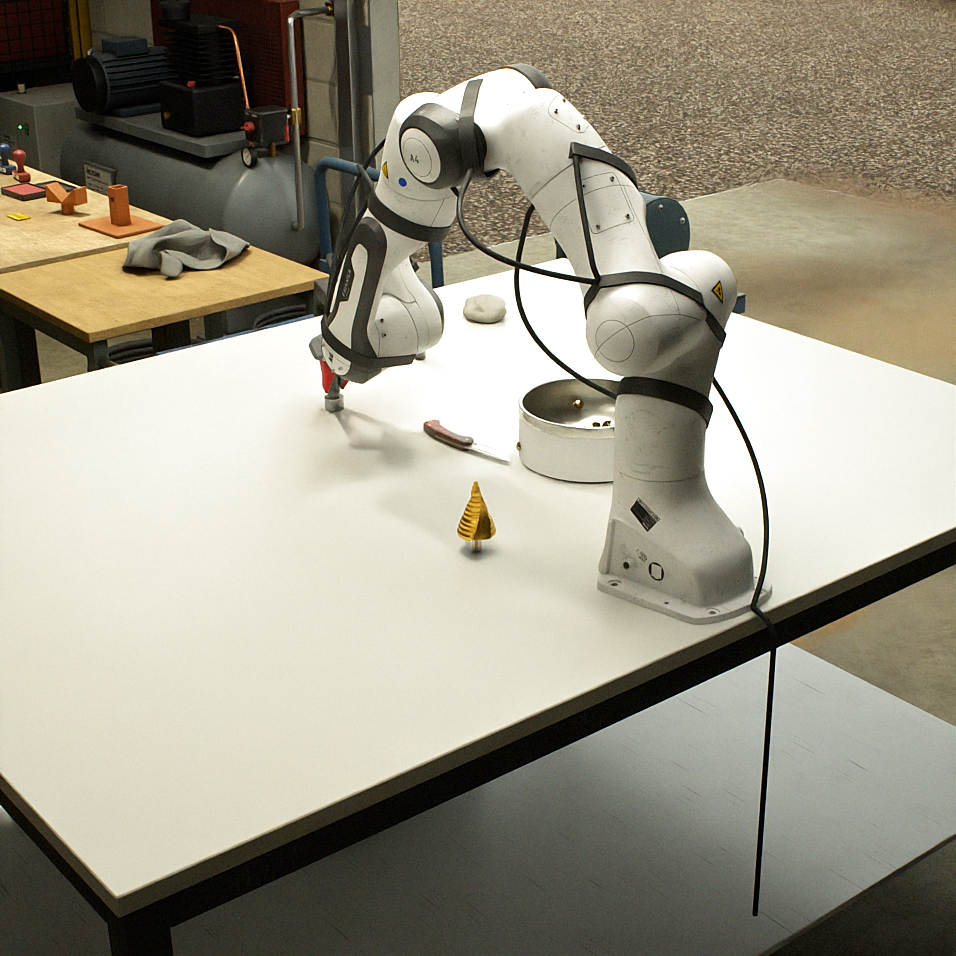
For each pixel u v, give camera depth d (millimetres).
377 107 5218
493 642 1892
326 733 1718
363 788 1626
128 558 2101
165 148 5560
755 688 2947
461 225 1818
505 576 2044
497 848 2522
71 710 1764
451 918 2370
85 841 1548
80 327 2901
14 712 1761
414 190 2079
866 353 5302
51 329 3030
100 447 2444
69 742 1706
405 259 2279
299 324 2967
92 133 5900
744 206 7056
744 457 2383
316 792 1620
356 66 5203
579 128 1890
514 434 2473
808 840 2531
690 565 1931
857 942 2665
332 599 1993
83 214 3636
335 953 2301
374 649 1880
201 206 5299
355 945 2317
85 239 3442
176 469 2364
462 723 1734
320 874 2467
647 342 1817
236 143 5340
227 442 2456
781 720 2848
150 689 1803
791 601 1981
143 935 1517
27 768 1662
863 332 5496
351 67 5192
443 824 2581
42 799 1612
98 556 2107
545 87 2003
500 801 2636
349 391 2649
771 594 1993
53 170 6194
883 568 2085
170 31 5999
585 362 2764
